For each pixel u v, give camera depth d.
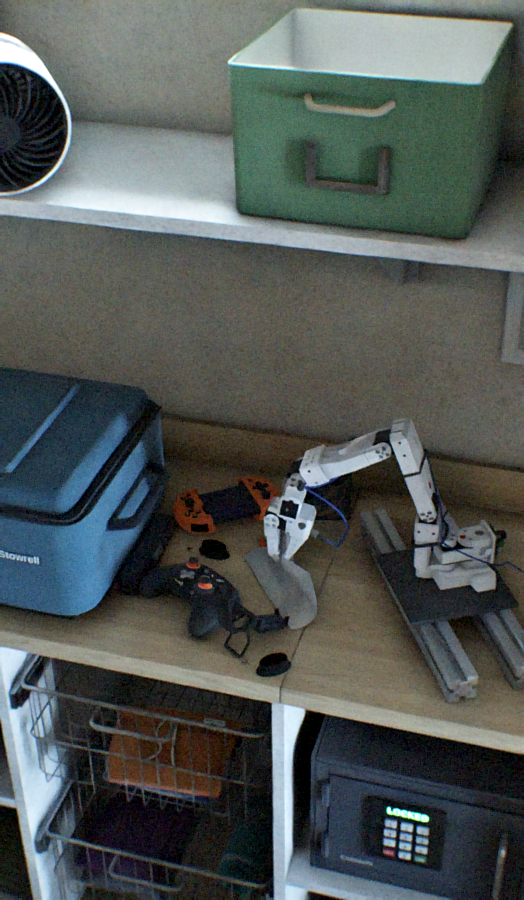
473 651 1.744
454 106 1.404
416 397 1.967
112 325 2.060
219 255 1.930
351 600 1.838
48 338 2.112
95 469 1.779
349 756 1.824
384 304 1.894
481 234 1.509
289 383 2.021
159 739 1.809
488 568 1.789
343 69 1.690
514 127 1.692
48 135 1.602
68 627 1.796
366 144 1.461
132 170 1.698
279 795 1.848
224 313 1.985
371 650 1.749
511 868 1.830
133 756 2.018
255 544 1.952
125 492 1.836
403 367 1.944
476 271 1.822
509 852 1.813
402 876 1.915
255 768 2.523
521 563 1.905
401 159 1.458
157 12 1.749
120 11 1.763
